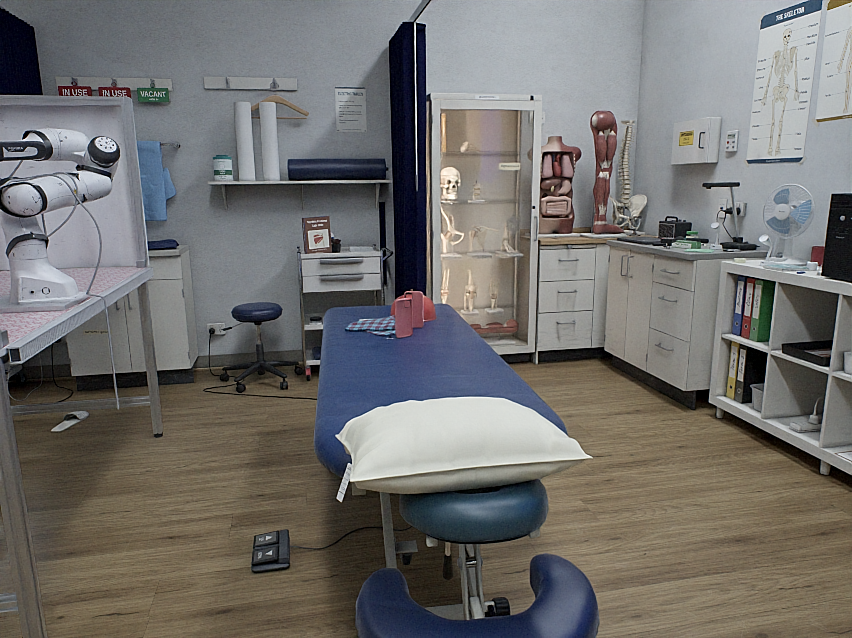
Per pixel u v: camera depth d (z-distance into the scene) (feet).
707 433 10.519
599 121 13.886
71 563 7.062
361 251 13.993
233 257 14.174
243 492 8.663
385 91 14.105
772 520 7.792
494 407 4.098
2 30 10.900
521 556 7.097
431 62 14.180
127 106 9.514
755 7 11.430
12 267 6.562
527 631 3.682
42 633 5.509
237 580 6.722
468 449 3.761
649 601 6.309
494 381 6.312
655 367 12.322
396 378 6.443
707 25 12.742
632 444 10.110
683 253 11.105
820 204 10.259
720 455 9.665
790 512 7.976
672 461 9.476
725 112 12.358
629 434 10.515
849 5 9.535
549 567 4.300
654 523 7.754
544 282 14.206
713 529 7.605
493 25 14.292
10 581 6.749
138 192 9.795
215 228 13.965
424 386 6.186
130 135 9.605
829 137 10.020
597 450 9.898
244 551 7.257
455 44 14.206
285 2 13.309
